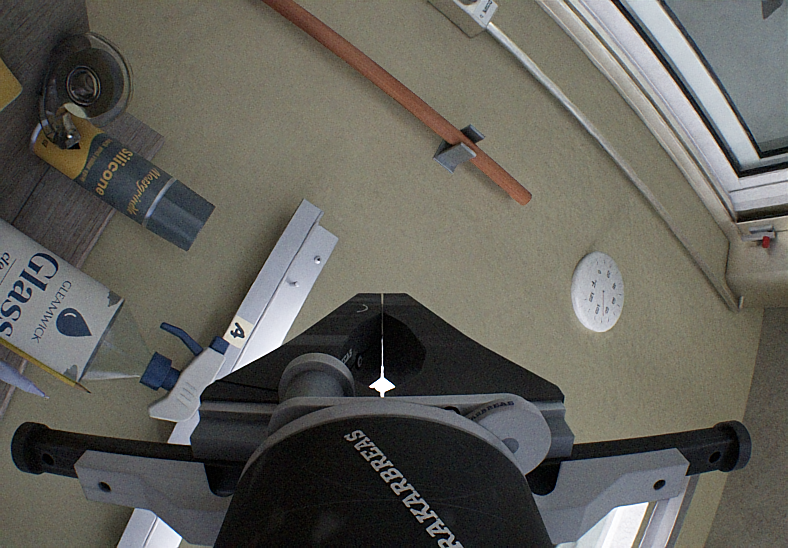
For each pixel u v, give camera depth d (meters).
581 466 0.089
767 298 1.101
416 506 0.051
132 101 0.490
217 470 0.089
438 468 0.059
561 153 0.833
